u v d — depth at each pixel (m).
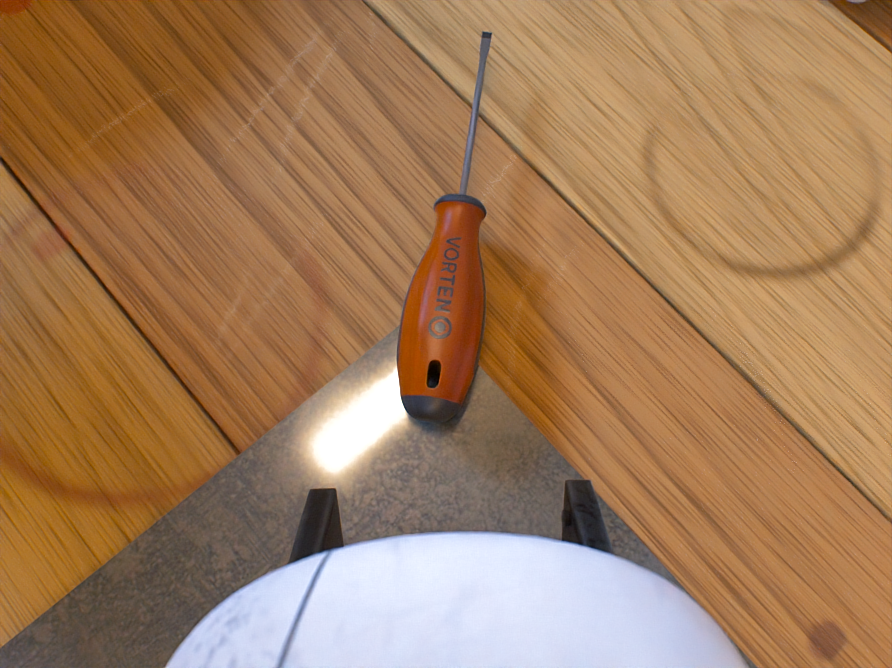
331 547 0.104
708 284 0.240
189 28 0.263
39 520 0.212
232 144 0.249
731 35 0.270
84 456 0.217
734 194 0.250
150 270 0.235
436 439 0.220
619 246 0.244
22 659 0.199
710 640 0.073
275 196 0.244
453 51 0.263
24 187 0.248
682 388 0.230
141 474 0.216
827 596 0.213
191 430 0.221
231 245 0.239
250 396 0.224
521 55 0.264
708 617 0.080
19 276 0.233
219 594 0.205
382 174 0.248
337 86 0.258
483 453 0.219
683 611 0.076
